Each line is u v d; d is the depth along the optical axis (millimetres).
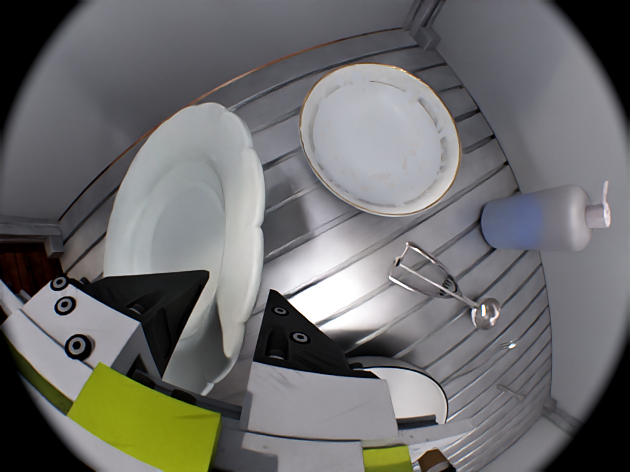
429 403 286
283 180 322
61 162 208
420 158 315
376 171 319
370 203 278
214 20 192
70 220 299
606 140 126
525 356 337
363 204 265
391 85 291
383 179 318
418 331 325
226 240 114
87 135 216
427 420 60
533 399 339
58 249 277
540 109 218
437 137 295
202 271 111
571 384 260
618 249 147
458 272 331
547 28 120
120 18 111
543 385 340
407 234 328
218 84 315
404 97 299
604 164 143
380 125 321
